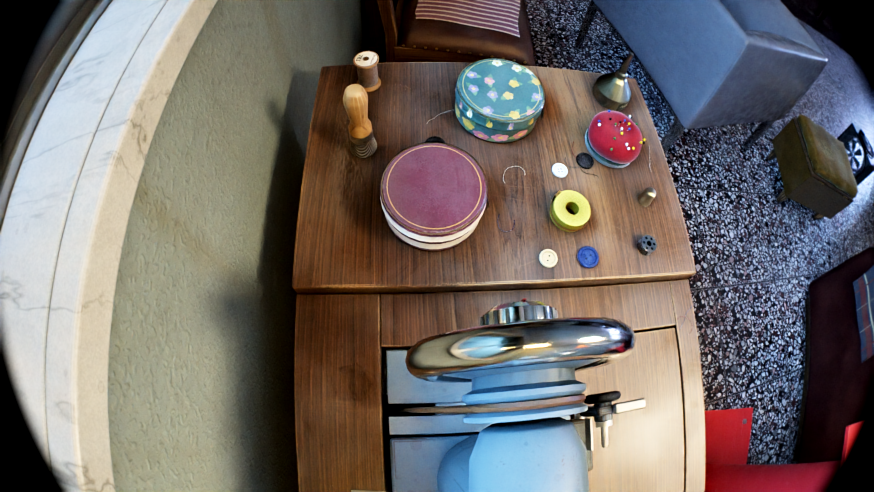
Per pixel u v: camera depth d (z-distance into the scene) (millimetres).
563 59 1620
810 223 1424
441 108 493
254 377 412
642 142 454
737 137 1561
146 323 219
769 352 1178
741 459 1012
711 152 1501
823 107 1845
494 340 181
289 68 546
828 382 933
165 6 200
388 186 397
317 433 366
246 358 396
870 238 1452
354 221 431
